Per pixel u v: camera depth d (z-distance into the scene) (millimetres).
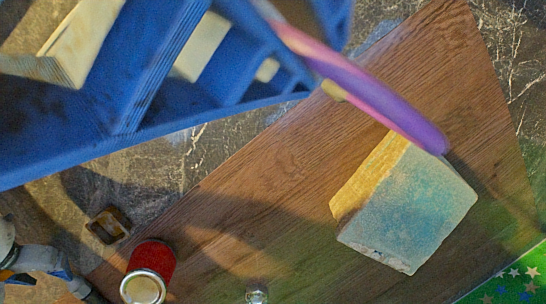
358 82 53
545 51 432
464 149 493
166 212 490
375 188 399
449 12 394
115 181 462
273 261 554
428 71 429
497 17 403
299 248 546
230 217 504
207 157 459
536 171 538
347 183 490
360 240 425
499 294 622
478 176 522
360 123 455
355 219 411
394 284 621
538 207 583
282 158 468
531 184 552
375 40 408
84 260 525
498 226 587
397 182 399
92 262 528
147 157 450
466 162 505
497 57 431
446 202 424
